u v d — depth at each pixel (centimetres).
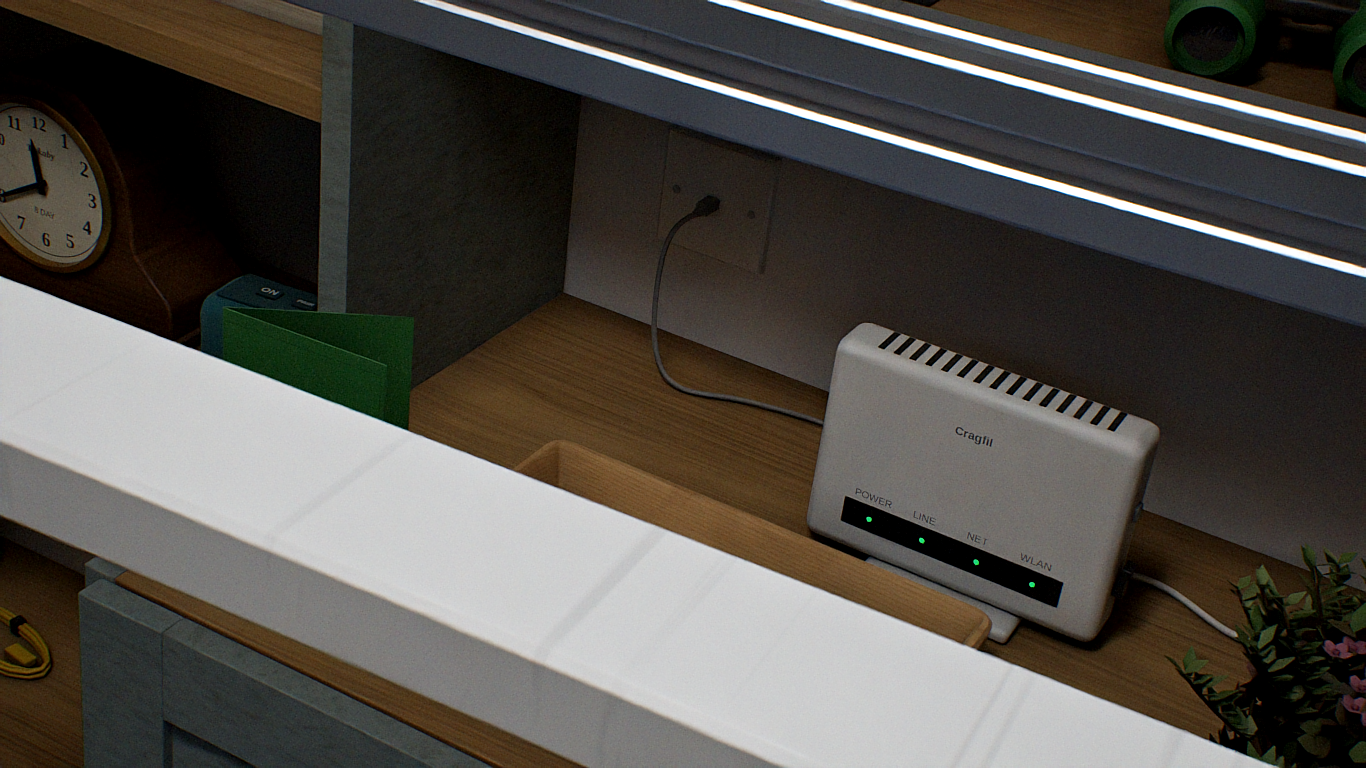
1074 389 125.6
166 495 26.2
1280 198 48.2
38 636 175.2
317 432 27.9
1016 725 24.0
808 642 24.9
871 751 23.2
